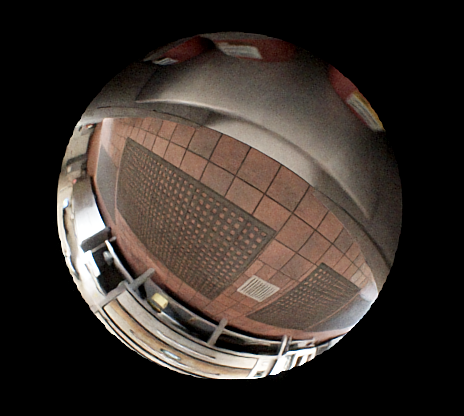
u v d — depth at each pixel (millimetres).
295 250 644
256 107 103
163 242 972
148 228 1014
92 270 714
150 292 1209
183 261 953
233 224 719
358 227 116
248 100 103
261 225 669
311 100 79
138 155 858
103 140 1227
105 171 1255
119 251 1664
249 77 91
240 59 80
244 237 717
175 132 703
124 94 107
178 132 696
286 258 672
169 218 872
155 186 852
